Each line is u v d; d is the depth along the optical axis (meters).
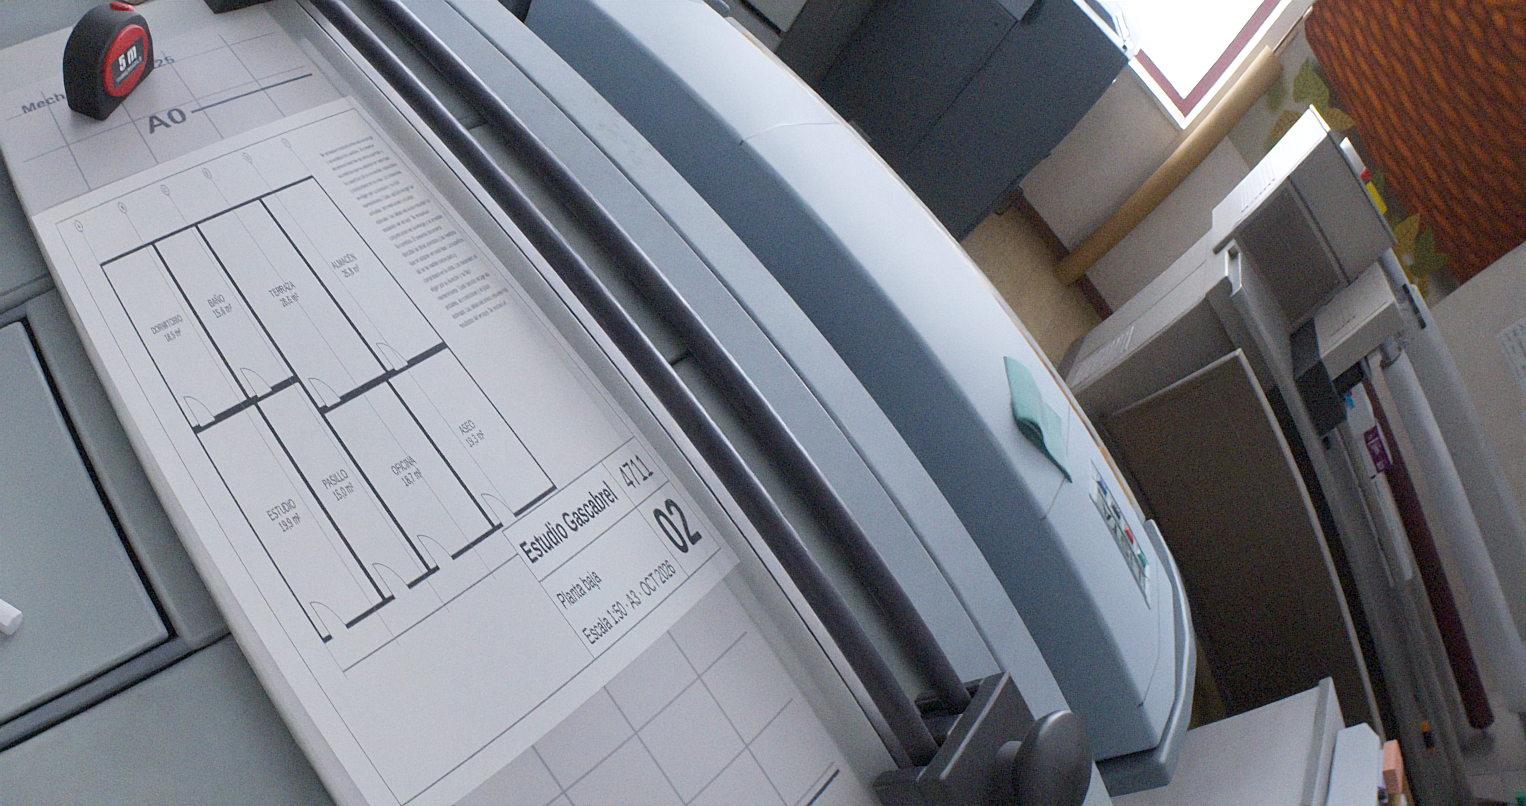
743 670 0.361
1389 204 0.778
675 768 0.331
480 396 0.424
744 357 0.471
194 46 0.547
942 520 0.425
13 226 0.468
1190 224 1.734
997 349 0.663
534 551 0.382
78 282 0.427
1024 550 0.566
